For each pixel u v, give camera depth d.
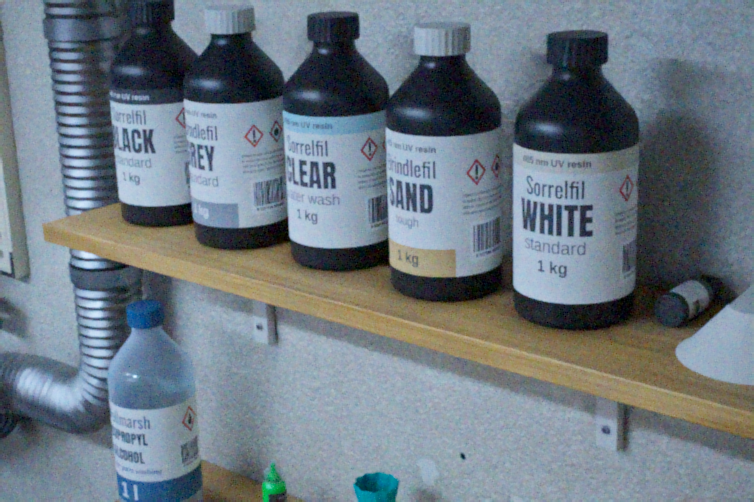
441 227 1.009
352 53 1.087
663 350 0.923
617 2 1.016
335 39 1.075
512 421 1.190
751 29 0.951
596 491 1.147
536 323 0.975
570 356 0.918
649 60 1.010
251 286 1.103
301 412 1.377
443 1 1.125
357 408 1.320
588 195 0.930
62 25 1.321
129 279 1.412
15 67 1.562
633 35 1.014
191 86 1.149
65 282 1.605
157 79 1.213
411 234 1.021
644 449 1.103
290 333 1.358
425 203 1.007
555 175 0.930
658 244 1.045
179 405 1.321
